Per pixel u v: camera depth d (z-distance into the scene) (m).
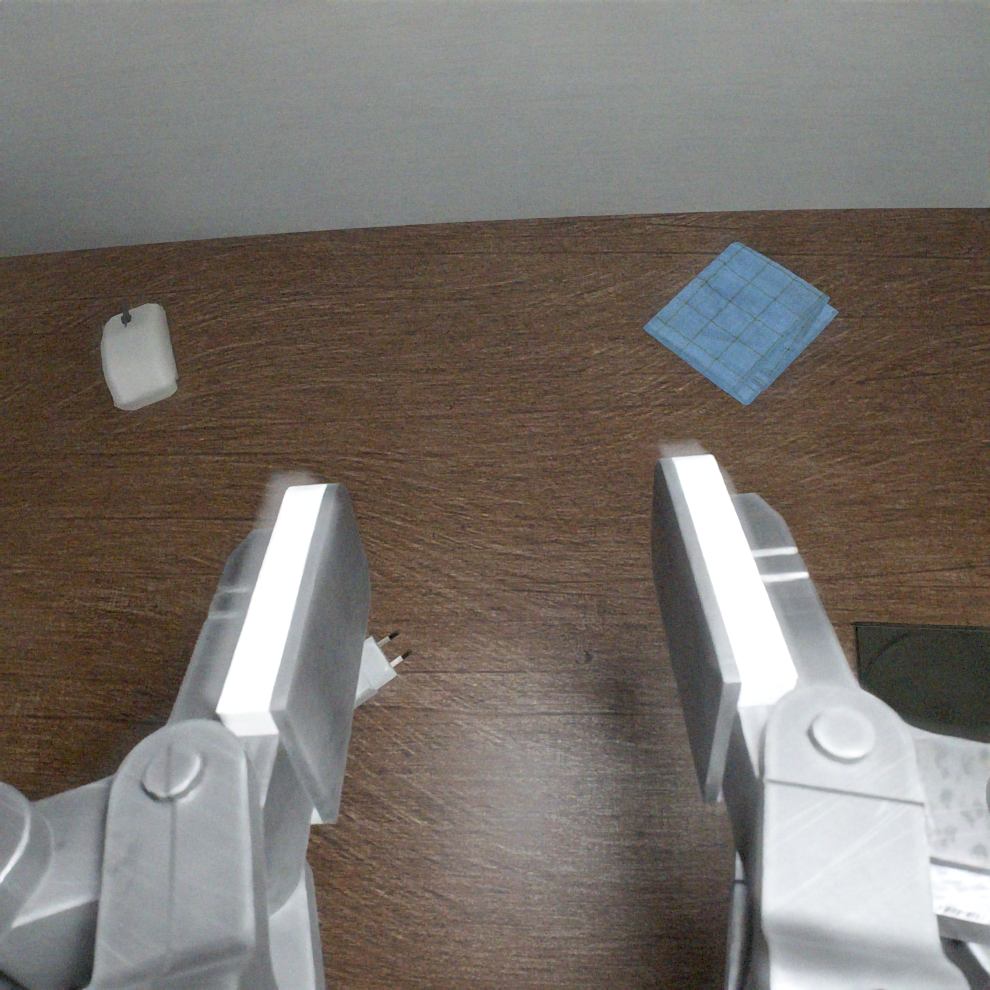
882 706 0.064
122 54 0.747
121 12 0.703
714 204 0.926
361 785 0.552
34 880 0.062
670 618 0.096
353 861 0.532
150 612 0.621
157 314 0.717
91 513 0.663
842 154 0.840
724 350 0.656
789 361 0.648
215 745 0.067
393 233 0.750
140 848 0.060
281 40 0.734
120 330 0.699
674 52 0.734
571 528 0.612
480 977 0.495
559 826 0.528
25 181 0.913
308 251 0.753
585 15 0.701
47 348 0.742
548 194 0.923
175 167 0.894
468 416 0.661
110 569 0.640
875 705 0.064
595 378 0.663
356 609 0.102
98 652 0.612
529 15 0.704
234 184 0.920
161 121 0.829
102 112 0.816
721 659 0.071
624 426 0.643
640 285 0.697
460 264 0.727
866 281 0.675
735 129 0.818
